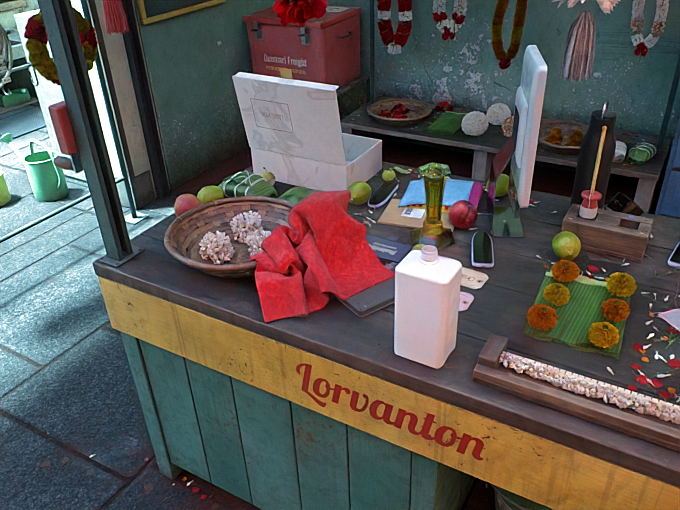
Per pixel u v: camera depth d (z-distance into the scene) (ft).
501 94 11.123
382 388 3.625
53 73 8.025
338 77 11.333
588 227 4.381
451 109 11.368
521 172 4.357
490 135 10.362
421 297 3.286
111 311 4.766
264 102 5.165
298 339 3.793
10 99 15.324
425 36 11.317
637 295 4.007
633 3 9.439
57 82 8.159
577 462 3.149
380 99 12.136
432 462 3.807
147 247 4.728
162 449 5.596
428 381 3.412
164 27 10.009
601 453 3.042
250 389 4.453
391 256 4.386
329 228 4.108
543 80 3.974
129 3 9.218
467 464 3.569
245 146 12.558
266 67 11.438
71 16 3.737
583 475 3.170
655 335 3.667
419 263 3.272
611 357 3.521
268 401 4.411
